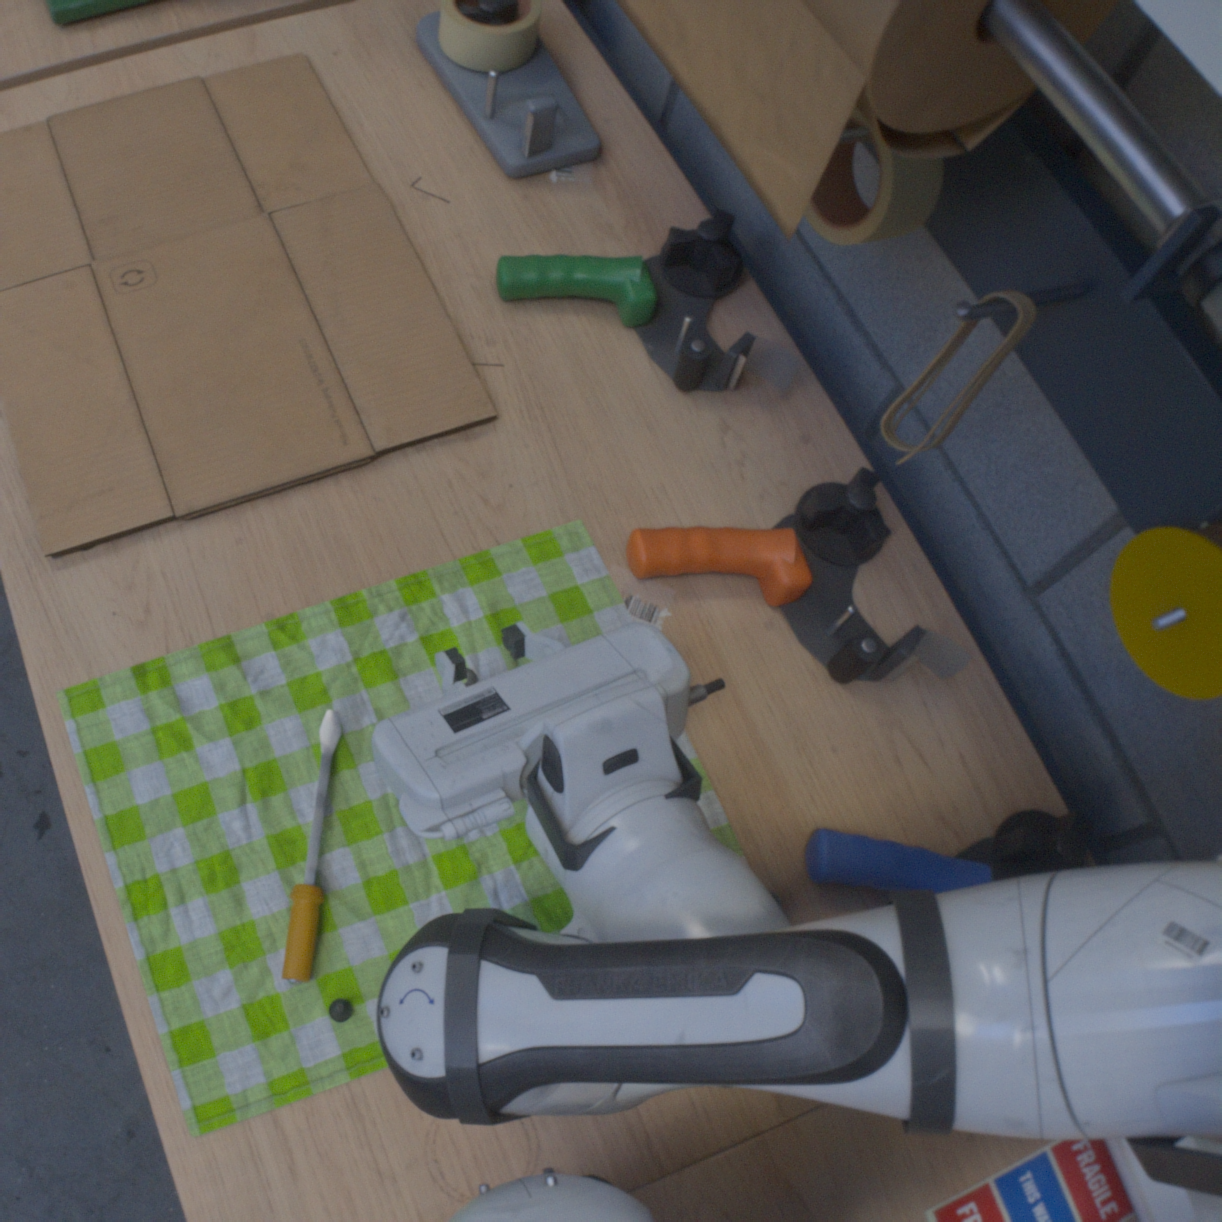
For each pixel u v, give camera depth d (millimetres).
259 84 1123
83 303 1008
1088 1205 722
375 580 916
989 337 855
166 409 963
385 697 876
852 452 962
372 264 1022
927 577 915
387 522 936
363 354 984
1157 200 390
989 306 649
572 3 1233
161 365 980
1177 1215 656
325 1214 736
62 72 1168
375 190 1057
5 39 1172
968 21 434
